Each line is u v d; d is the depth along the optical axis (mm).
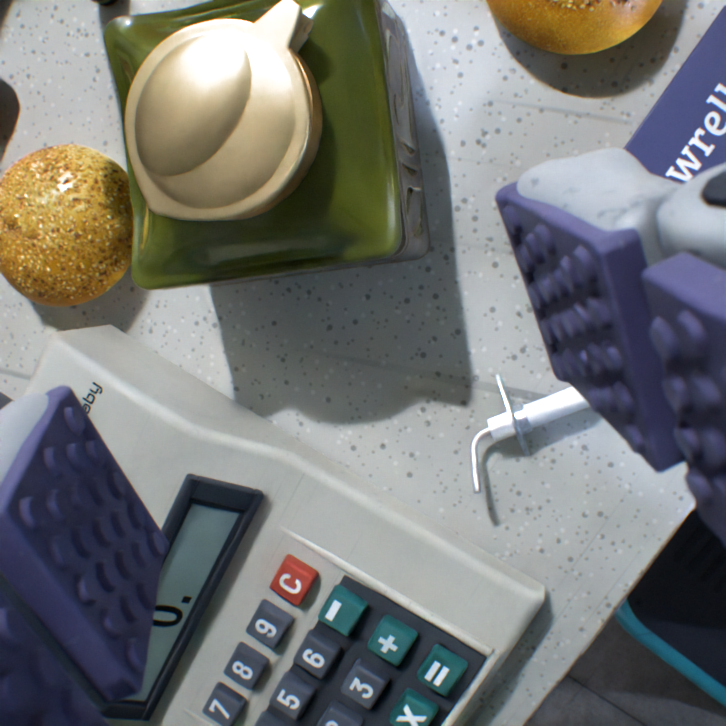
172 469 299
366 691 318
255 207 246
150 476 302
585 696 1263
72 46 350
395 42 289
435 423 329
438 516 334
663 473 309
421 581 314
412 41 313
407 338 328
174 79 244
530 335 316
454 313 322
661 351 51
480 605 311
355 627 323
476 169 313
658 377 62
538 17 276
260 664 329
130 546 79
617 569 318
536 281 79
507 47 304
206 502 309
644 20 275
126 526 78
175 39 245
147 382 312
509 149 309
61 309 367
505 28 303
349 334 334
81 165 326
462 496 330
